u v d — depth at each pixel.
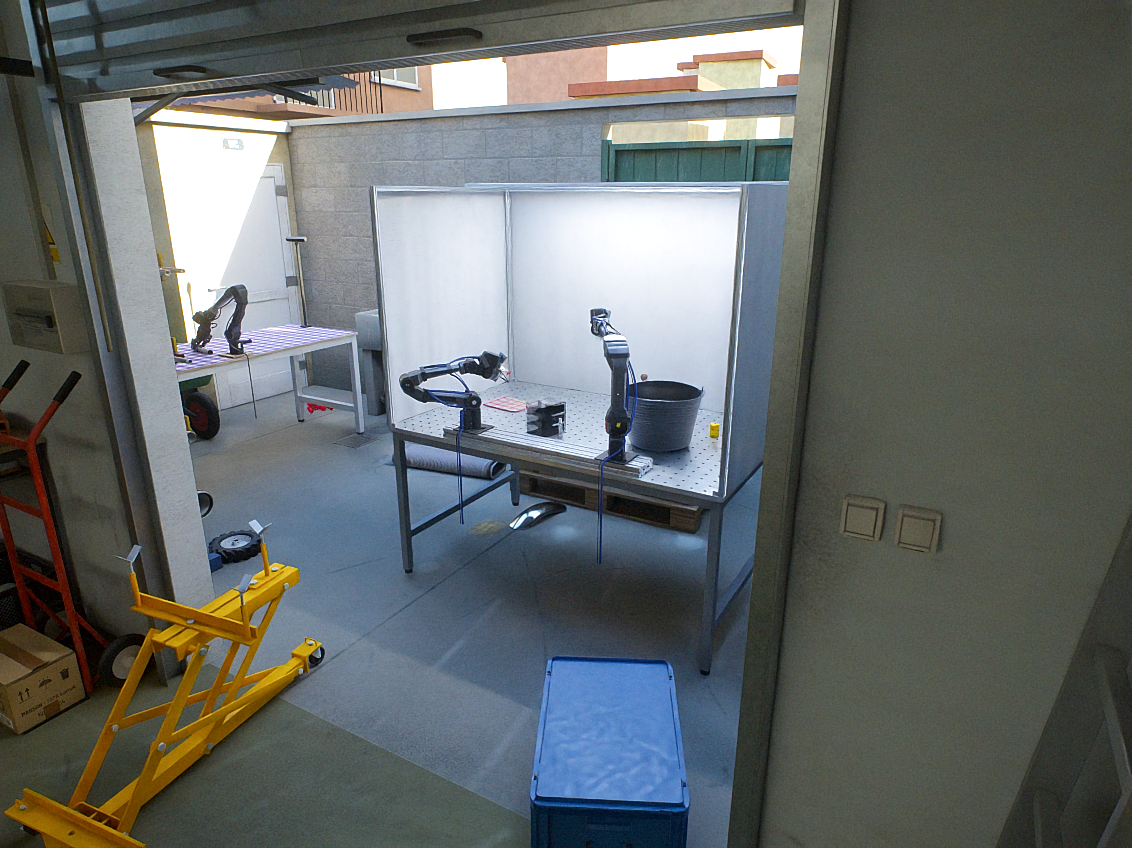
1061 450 1.110
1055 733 1.102
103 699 2.585
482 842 2.019
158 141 5.229
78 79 1.927
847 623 1.360
